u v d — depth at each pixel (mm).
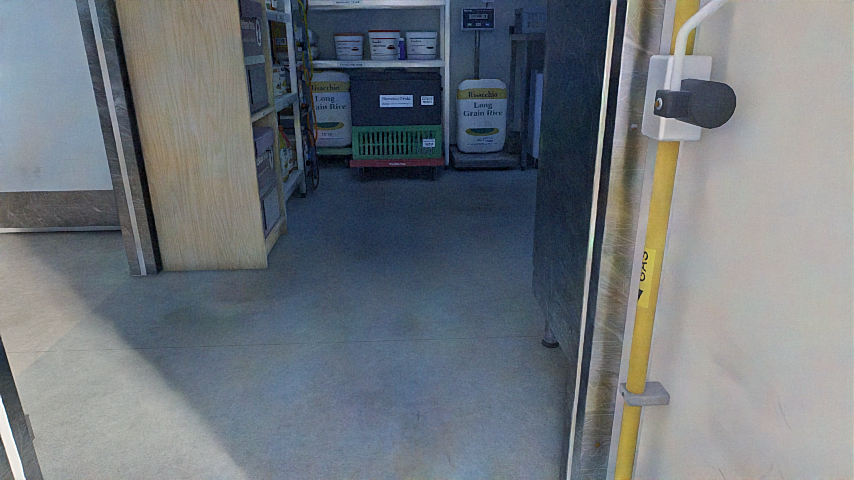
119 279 2171
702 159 751
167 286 2106
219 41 1968
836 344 525
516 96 4309
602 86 834
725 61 692
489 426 1334
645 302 805
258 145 2191
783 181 592
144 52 1967
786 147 586
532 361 1601
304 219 2880
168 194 2140
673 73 641
